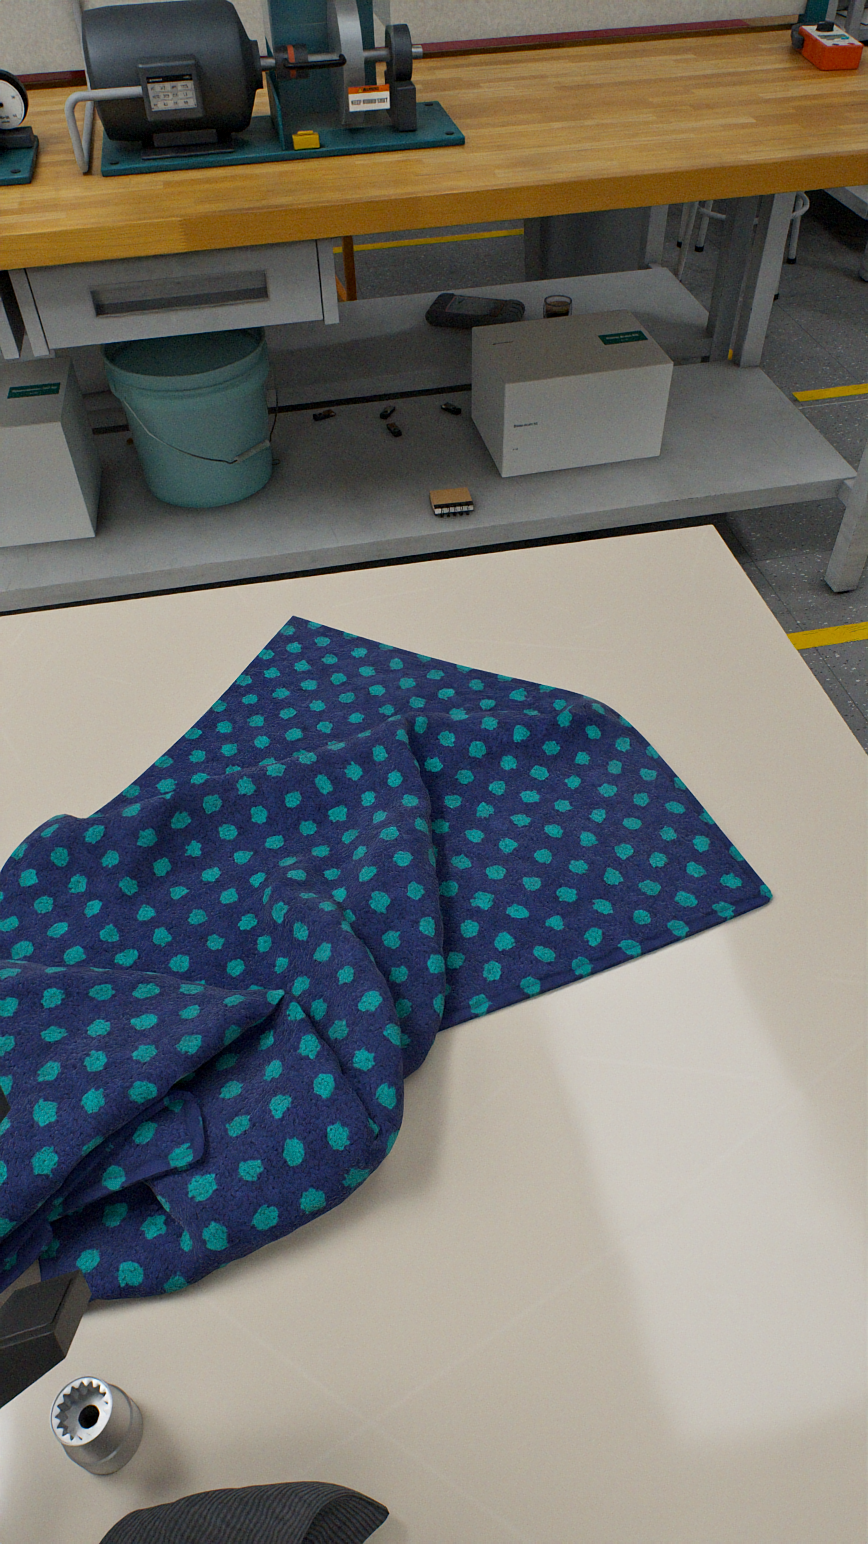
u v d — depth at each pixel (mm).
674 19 1972
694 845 668
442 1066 571
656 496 2049
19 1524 433
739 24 2043
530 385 1979
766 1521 427
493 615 843
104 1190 497
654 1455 444
